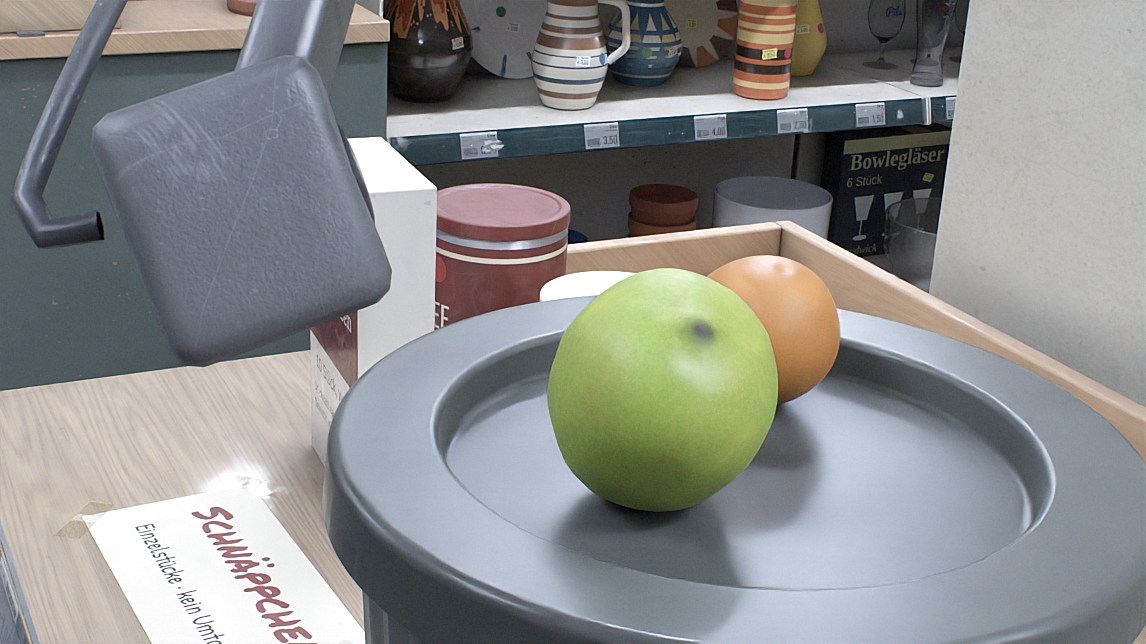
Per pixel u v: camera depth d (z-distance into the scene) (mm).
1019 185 1121
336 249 154
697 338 428
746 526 460
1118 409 985
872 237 3200
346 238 154
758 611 391
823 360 520
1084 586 410
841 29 3089
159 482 955
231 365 1126
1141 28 1004
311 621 820
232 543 891
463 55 2526
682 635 379
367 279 154
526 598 391
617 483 441
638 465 433
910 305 1158
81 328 2050
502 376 540
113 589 840
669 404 424
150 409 1051
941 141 3199
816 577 435
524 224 1034
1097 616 404
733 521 463
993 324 1163
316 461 992
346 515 439
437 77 2518
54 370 2053
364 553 429
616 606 390
